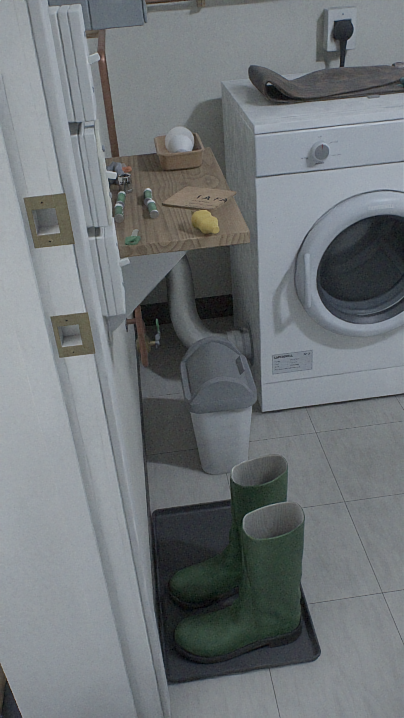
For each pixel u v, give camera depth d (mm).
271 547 1311
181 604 1589
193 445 2099
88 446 933
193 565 1647
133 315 2619
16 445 917
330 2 2174
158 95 2265
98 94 1980
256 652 1491
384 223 2337
